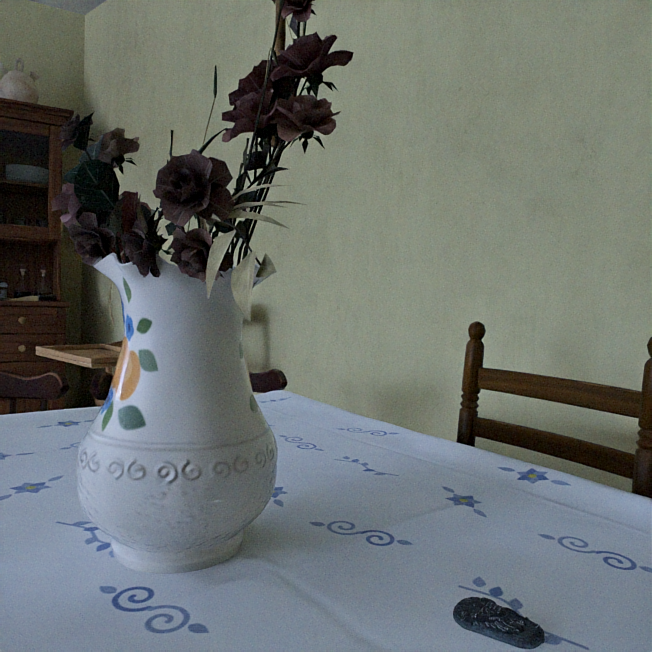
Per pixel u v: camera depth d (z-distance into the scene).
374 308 1.762
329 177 1.881
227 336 0.419
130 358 0.404
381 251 1.741
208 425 0.393
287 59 0.429
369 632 0.339
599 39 1.310
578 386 0.987
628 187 1.274
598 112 1.314
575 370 1.357
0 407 2.584
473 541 0.473
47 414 0.855
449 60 1.573
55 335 2.673
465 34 1.539
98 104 2.967
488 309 1.506
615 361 1.297
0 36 2.870
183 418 0.388
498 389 1.115
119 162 0.441
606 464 0.934
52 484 0.573
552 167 1.387
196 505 0.377
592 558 0.450
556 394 1.022
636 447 1.270
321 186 1.906
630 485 1.280
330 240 1.882
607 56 1.299
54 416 0.852
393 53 1.700
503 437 1.099
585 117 1.334
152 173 2.620
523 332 1.442
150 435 0.381
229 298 0.413
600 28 1.309
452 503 0.560
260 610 0.359
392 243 1.713
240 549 0.443
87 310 3.086
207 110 2.329
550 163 1.390
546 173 1.397
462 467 0.680
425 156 1.630
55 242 2.801
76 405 3.158
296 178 1.985
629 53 1.268
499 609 0.358
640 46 1.253
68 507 0.515
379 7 1.733
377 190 1.748
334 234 1.870
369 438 0.806
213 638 0.328
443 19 1.584
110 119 2.882
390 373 1.725
